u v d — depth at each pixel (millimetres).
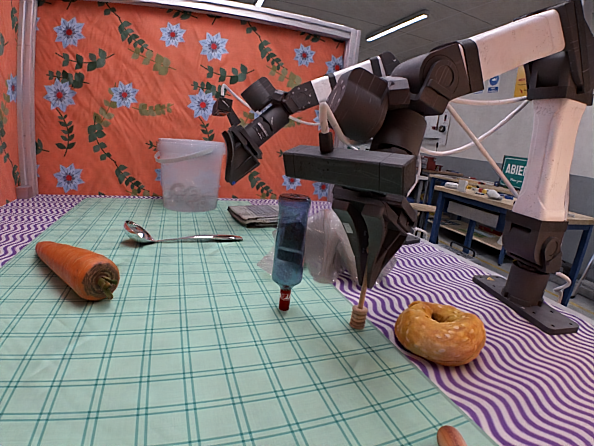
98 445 202
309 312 431
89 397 244
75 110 905
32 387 238
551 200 425
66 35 836
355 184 276
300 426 247
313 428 246
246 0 4163
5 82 731
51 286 410
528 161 449
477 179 4627
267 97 718
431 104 332
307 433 241
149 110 980
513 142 4024
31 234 591
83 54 869
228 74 1029
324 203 1223
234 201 1095
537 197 433
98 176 981
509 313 468
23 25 759
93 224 698
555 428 244
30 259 481
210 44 984
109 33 877
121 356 302
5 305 346
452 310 389
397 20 4316
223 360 318
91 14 843
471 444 232
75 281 365
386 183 256
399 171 244
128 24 888
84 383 258
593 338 396
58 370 265
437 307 398
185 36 953
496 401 283
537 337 400
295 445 229
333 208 342
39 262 475
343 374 315
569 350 368
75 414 223
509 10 3332
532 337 400
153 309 395
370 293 506
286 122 751
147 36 916
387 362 338
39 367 263
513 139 4021
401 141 347
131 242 616
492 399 285
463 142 4874
